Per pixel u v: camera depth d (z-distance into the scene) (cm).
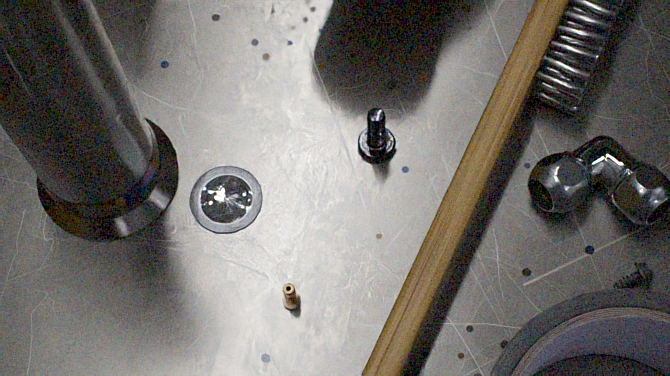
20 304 48.9
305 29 53.6
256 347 47.8
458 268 48.8
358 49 53.1
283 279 48.9
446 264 46.1
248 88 52.5
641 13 53.3
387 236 49.5
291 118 51.8
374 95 52.1
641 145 50.7
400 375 45.0
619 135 50.9
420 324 45.2
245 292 48.7
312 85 52.5
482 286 48.4
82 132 41.6
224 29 53.8
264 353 47.6
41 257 49.7
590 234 49.1
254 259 49.3
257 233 49.7
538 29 50.0
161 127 51.9
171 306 48.6
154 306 48.6
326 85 52.4
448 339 47.6
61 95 38.8
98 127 42.0
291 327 48.0
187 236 49.8
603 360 47.0
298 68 52.8
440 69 52.5
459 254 49.0
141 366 47.6
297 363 47.4
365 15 53.8
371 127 48.6
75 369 47.7
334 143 51.3
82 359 47.8
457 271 48.7
